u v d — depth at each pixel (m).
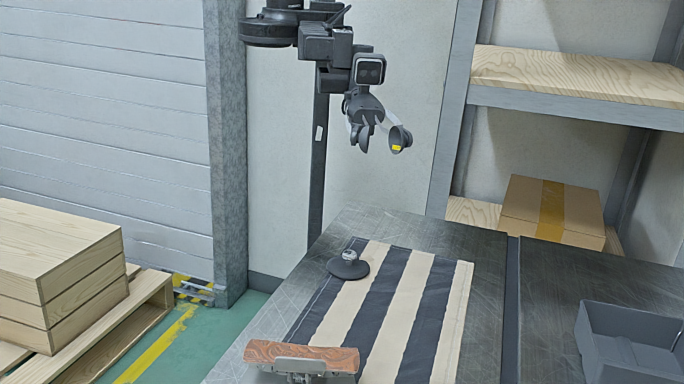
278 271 1.797
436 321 0.577
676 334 0.546
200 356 1.526
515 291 0.657
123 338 1.552
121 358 1.498
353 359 0.459
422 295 0.623
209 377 0.477
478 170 1.413
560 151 1.320
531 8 1.220
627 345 0.550
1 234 1.373
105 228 1.440
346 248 0.719
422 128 1.422
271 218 1.720
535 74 0.866
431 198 0.901
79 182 1.779
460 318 0.586
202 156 1.568
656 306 0.637
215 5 1.332
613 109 0.752
